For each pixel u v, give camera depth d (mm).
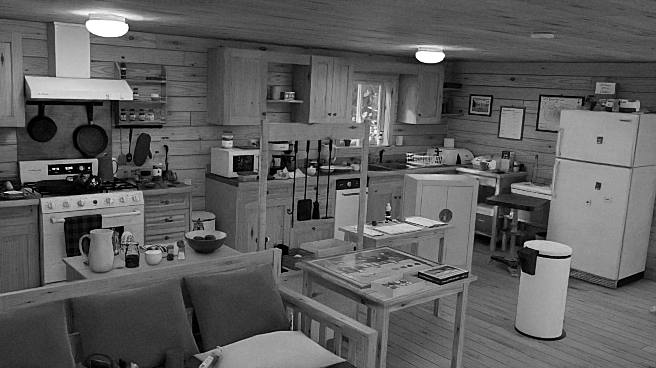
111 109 5190
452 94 7997
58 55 4665
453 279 3542
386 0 2573
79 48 4755
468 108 7819
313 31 4333
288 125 3683
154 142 5489
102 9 3546
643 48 4393
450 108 7846
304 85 6193
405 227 4630
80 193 4576
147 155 5427
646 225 6036
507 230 6333
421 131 7780
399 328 4648
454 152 7437
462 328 3726
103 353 2537
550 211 6246
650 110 6110
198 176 5830
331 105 6334
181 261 3342
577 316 5091
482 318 4938
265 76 5753
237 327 3169
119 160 5254
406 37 4451
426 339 4470
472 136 7798
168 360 2816
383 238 4314
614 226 5749
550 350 4389
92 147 5111
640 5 2367
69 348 2704
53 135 4873
